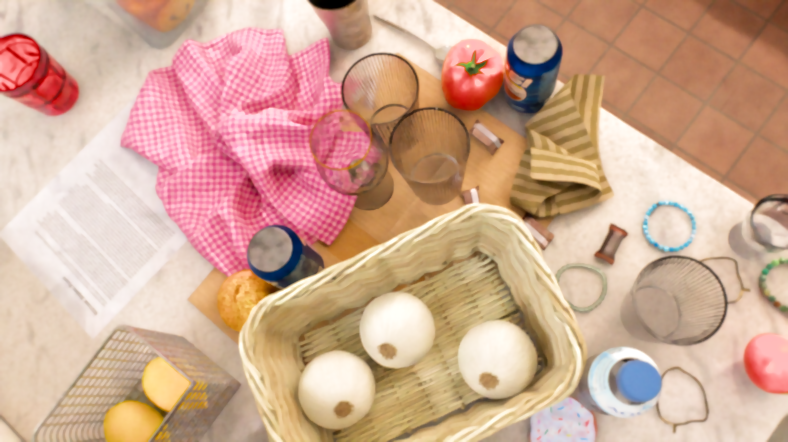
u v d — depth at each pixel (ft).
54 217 2.809
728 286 2.395
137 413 2.376
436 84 2.730
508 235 2.259
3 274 2.771
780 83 5.658
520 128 2.651
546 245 2.490
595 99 2.628
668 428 2.298
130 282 2.689
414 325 2.203
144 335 2.229
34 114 2.956
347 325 2.488
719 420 2.284
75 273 2.730
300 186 2.659
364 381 2.217
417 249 2.288
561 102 2.518
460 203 2.586
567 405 2.318
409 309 2.221
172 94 2.862
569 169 2.427
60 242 2.775
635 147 2.572
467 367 2.176
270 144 2.608
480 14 6.189
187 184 2.680
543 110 2.560
